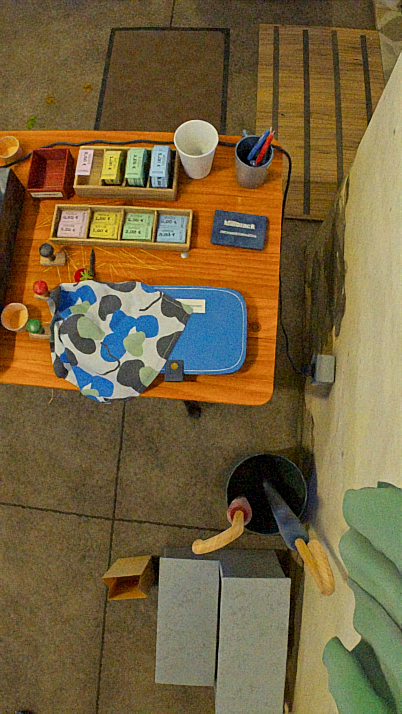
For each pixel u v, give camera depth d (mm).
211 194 1060
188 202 1058
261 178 1013
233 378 982
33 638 1621
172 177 1065
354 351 1062
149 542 1666
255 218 1027
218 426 1728
